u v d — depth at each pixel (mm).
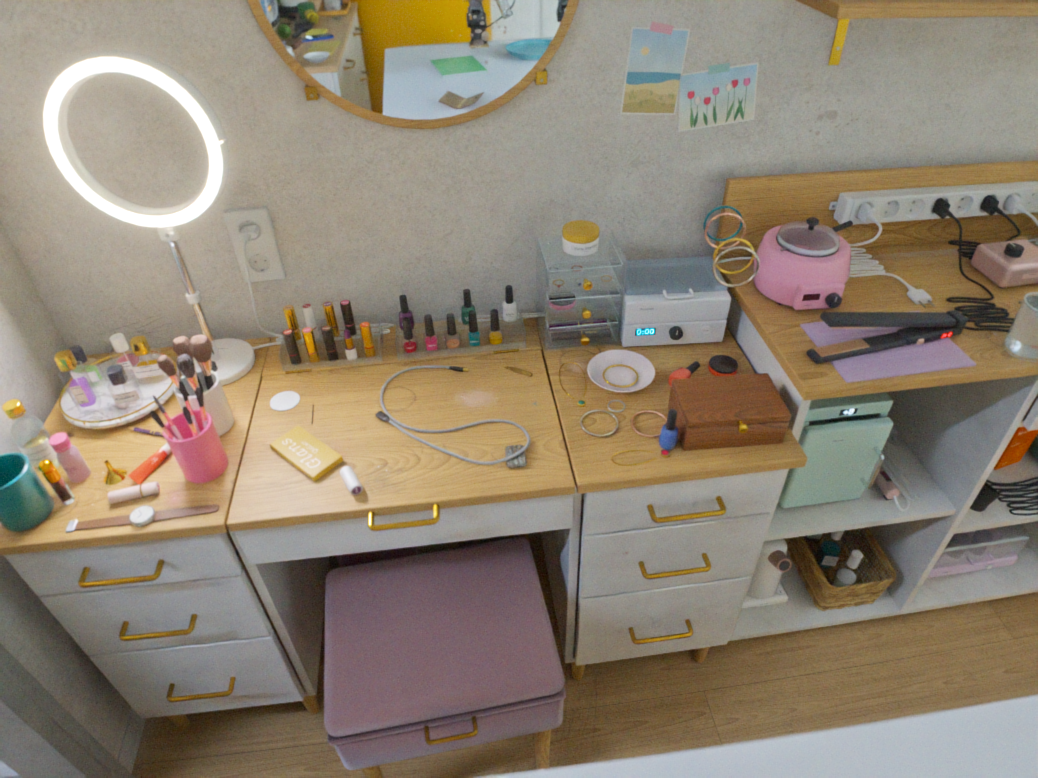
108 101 1114
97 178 1191
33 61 1059
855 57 1229
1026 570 1713
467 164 1268
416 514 1090
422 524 1033
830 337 1184
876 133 1330
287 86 1140
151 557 1073
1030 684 1561
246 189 1242
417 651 1169
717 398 1126
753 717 1531
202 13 1052
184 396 1060
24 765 1223
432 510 1089
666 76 1209
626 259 1443
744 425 1075
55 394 1340
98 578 1090
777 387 1206
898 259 1394
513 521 1132
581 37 1151
